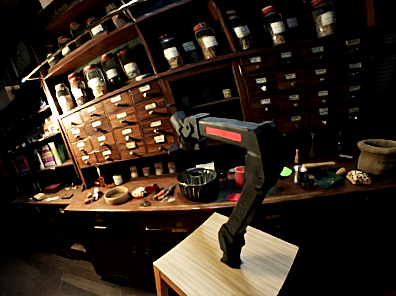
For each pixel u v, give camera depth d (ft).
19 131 6.636
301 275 1.041
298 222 1.084
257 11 0.925
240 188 1.966
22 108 5.941
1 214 8.621
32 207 6.209
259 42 1.206
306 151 1.395
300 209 1.041
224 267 1.174
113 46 3.113
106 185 4.562
